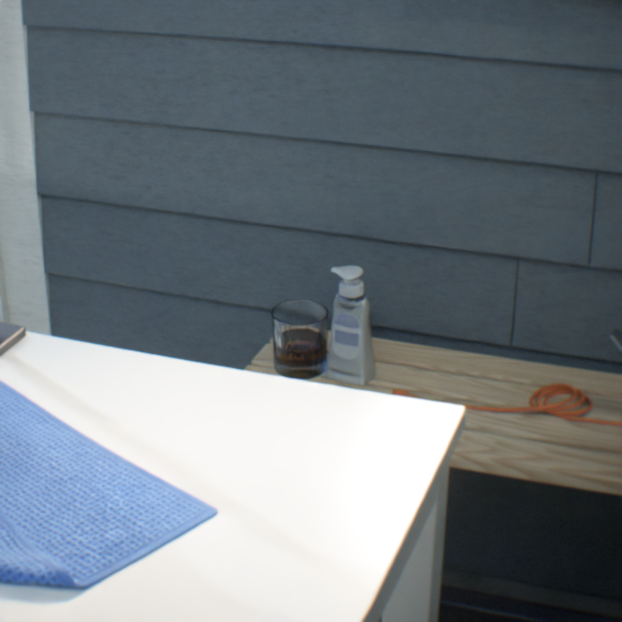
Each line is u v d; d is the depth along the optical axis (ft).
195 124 6.407
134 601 2.739
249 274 6.598
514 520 6.446
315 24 5.943
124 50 6.471
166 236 6.755
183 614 2.691
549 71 5.560
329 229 6.286
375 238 6.238
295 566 2.848
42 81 6.737
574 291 5.860
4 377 3.794
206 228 6.637
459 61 5.731
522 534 6.446
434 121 5.860
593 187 5.651
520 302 5.993
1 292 7.298
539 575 6.463
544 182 5.747
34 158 6.929
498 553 6.536
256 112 6.243
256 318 6.699
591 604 6.276
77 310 7.193
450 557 6.669
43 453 3.351
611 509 6.145
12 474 3.251
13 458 3.328
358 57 5.939
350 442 3.372
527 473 5.059
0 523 3.019
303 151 6.236
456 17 5.639
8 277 7.302
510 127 5.708
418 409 3.525
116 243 6.905
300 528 2.996
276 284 6.545
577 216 5.719
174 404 3.611
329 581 2.787
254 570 2.840
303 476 3.220
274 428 3.461
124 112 6.568
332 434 3.417
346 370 5.771
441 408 3.524
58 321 7.274
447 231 6.019
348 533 2.966
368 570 2.819
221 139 6.414
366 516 3.031
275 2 6.000
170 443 3.403
